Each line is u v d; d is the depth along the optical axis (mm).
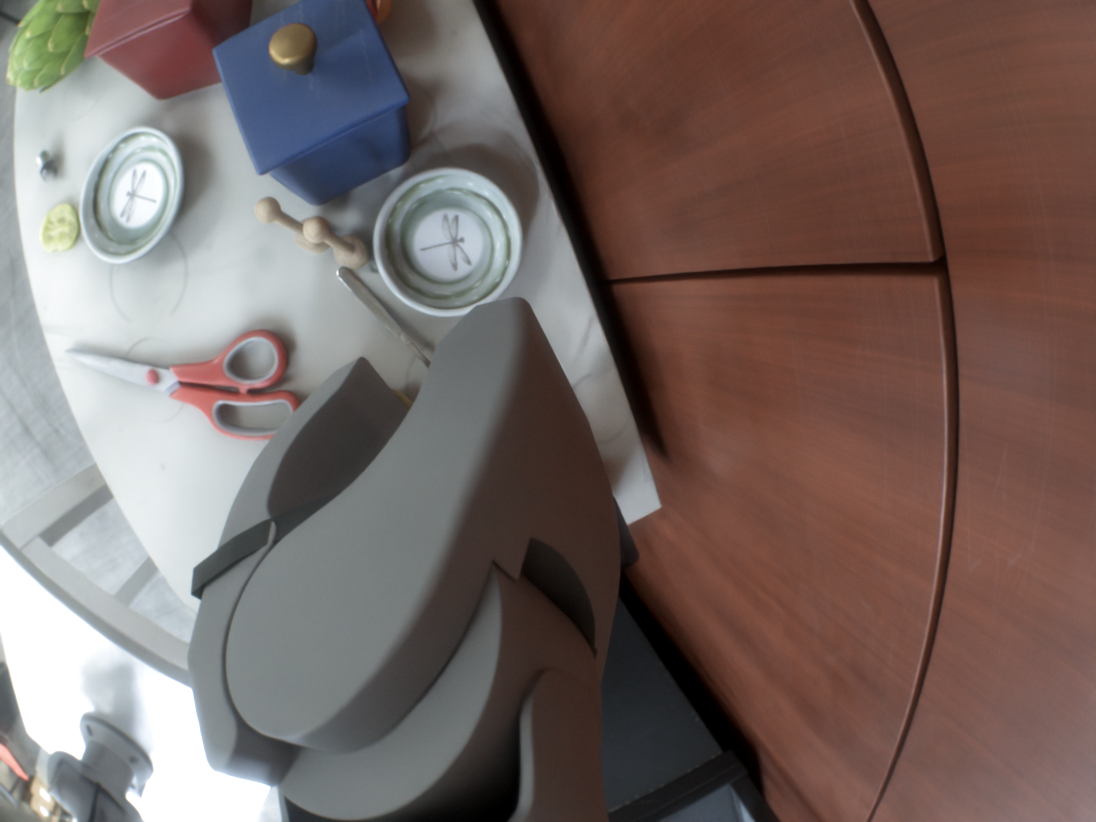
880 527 168
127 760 255
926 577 145
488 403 85
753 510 283
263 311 276
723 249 202
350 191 274
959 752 128
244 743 53
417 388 313
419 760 55
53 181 200
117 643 259
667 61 169
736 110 150
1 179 614
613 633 784
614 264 333
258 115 165
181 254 251
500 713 61
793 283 169
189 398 263
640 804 463
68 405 861
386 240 272
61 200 208
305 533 80
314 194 239
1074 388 68
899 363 132
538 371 103
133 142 209
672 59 165
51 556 263
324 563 72
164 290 252
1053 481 80
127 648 264
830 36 95
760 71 128
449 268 294
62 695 243
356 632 60
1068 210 54
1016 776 82
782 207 154
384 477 81
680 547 480
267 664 61
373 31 169
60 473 879
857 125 106
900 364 131
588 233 352
